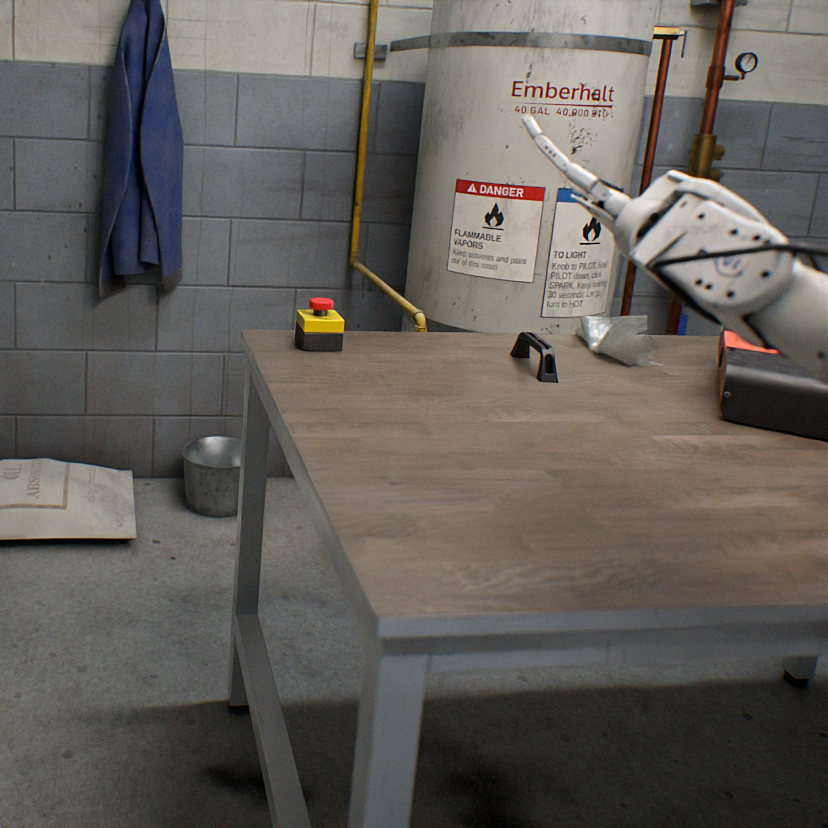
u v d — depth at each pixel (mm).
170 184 2356
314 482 949
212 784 1488
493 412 1191
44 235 2422
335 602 2039
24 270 2438
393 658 732
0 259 2423
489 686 1775
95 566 2136
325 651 1858
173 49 2348
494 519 887
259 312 2548
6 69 2310
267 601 2028
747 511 935
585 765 1576
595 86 1868
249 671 1446
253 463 1539
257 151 2438
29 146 2362
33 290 2454
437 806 1467
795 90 2585
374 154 2479
